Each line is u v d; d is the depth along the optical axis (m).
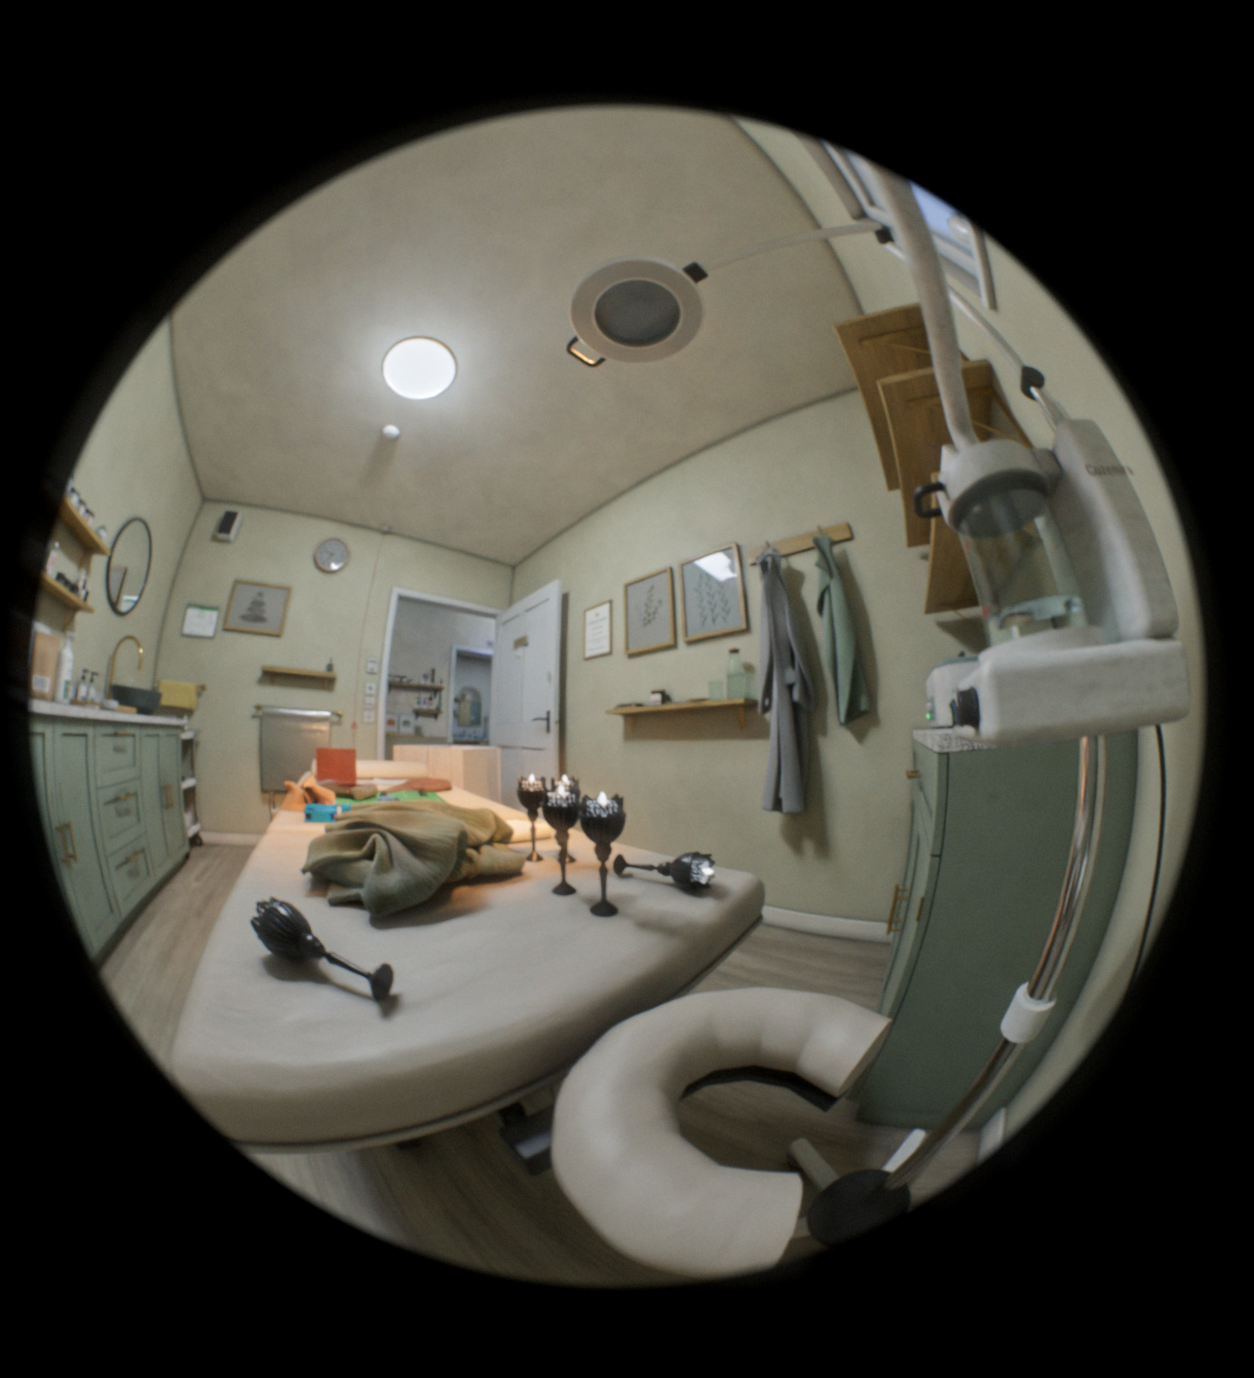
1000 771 0.290
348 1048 0.099
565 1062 0.179
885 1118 0.192
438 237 0.366
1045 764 0.231
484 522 2.513
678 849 1.723
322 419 1.083
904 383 0.358
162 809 0.644
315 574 1.961
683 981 0.290
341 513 1.985
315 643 1.981
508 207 0.312
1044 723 0.098
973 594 0.708
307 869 0.288
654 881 0.466
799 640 1.280
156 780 0.631
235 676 1.486
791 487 1.391
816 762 1.282
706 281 0.684
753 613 1.541
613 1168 0.062
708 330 0.941
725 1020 0.186
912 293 0.240
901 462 0.589
